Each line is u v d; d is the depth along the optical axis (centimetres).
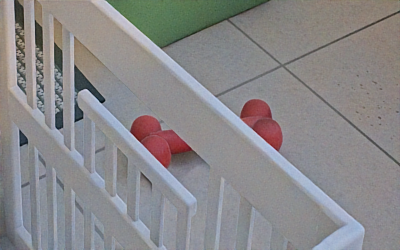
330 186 86.7
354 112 95.8
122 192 83.6
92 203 62.9
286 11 109.8
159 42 100.3
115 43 54.9
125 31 53.8
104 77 96.6
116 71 55.7
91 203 63.1
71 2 57.9
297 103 96.1
